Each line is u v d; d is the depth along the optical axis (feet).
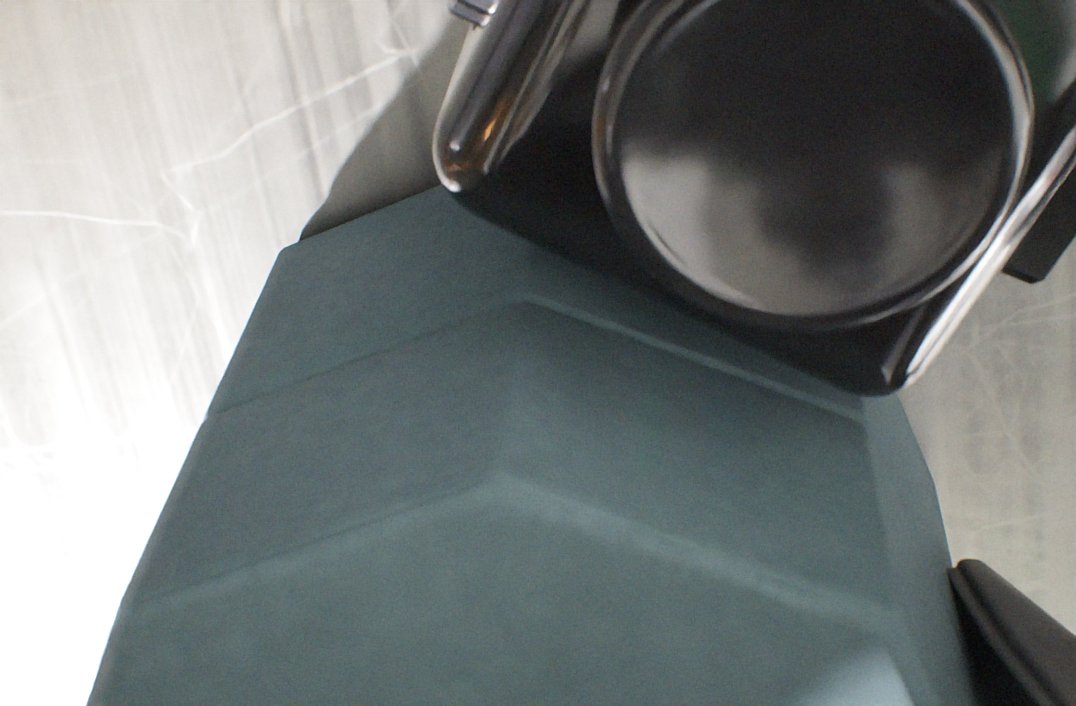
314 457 0.343
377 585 0.318
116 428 0.494
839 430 0.366
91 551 0.515
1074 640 0.380
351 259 0.428
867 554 0.329
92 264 0.471
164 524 0.347
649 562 0.311
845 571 0.321
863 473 0.354
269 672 0.329
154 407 0.490
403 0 0.431
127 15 0.437
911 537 0.378
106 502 0.506
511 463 0.312
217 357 0.481
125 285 0.473
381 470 0.326
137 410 0.491
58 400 0.491
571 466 0.318
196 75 0.443
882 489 0.358
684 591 0.314
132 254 0.468
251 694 0.331
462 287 0.383
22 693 0.542
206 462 0.363
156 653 0.328
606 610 0.317
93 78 0.446
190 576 0.324
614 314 0.373
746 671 0.321
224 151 0.453
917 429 0.477
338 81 0.442
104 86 0.447
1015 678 0.374
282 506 0.331
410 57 0.437
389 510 0.313
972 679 0.394
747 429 0.352
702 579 0.312
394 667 0.326
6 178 0.460
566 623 0.319
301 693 0.330
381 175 0.453
